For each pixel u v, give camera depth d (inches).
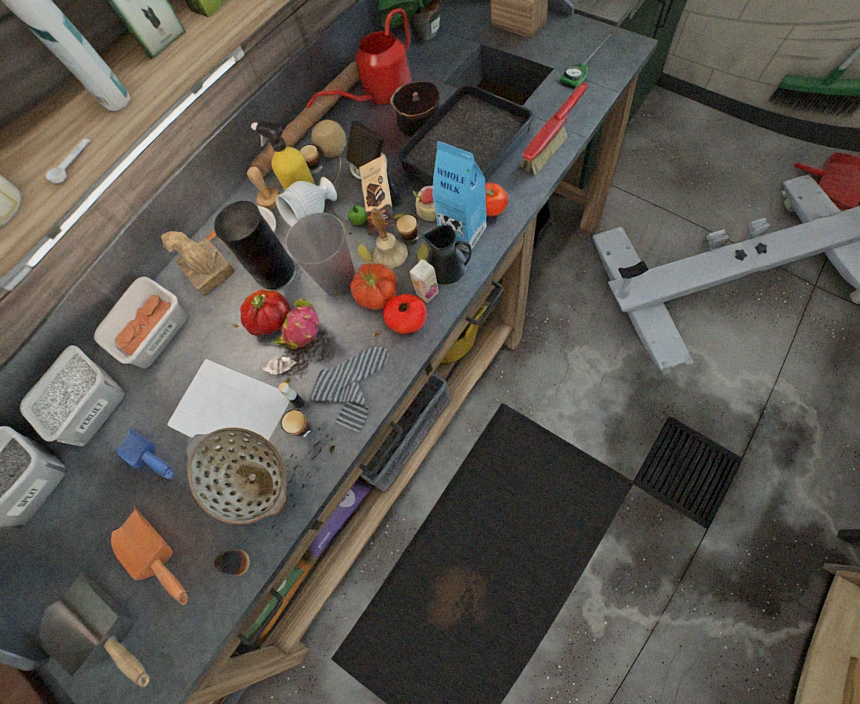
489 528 70.11
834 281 77.11
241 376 43.92
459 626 66.08
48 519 41.34
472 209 41.27
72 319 43.09
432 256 42.77
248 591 37.30
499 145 47.92
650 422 73.04
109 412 43.85
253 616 42.30
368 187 47.46
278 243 43.61
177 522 39.90
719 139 90.12
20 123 32.88
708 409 72.61
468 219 41.52
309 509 39.01
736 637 61.27
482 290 49.56
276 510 35.89
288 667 62.17
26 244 29.37
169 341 46.03
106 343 44.78
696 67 88.37
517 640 64.57
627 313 74.97
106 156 30.82
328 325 44.74
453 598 67.37
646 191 87.54
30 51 32.44
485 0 59.14
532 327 80.78
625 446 72.26
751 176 86.30
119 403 44.56
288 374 43.46
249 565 37.98
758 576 63.51
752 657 60.26
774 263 71.43
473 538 69.84
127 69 33.89
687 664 60.96
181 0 36.16
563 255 84.86
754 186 85.46
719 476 71.22
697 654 61.21
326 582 63.10
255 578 37.60
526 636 64.61
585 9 56.50
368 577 70.15
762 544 64.89
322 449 40.63
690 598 63.87
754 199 84.48
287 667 61.73
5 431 40.57
